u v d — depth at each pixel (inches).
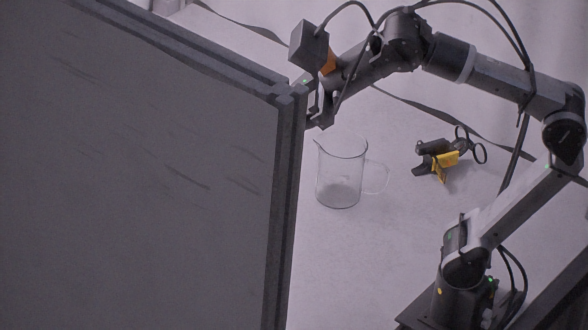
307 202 108.97
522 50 90.08
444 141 111.61
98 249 76.39
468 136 113.66
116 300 77.51
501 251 96.71
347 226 107.27
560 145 89.07
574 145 88.97
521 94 88.55
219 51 67.61
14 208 78.54
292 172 68.05
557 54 109.24
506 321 97.58
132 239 74.59
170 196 71.18
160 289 74.76
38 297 80.97
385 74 88.09
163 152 70.19
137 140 71.08
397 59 87.41
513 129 114.58
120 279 76.56
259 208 68.08
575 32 107.58
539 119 89.12
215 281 72.13
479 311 96.84
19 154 76.30
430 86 117.70
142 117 70.15
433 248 106.09
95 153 73.18
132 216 73.80
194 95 67.12
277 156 66.69
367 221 107.82
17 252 80.11
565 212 110.00
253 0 124.34
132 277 75.93
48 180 76.07
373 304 101.43
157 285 74.80
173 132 69.09
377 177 111.64
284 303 72.61
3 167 77.57
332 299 101.54
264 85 65.88
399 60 87.44
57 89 72.60
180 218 71.37
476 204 110.03
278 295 72.26
